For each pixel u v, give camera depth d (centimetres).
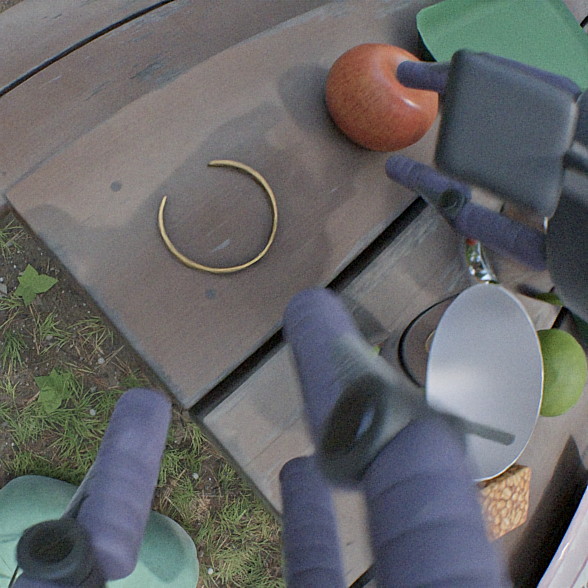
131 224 21.5
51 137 52.3
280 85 22.1
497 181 5.3
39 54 51.7
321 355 7.1
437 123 23.2
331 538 9.5
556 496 25.0
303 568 9.0
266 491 22.4
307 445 22.5
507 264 18.8
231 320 22.1
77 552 7.3
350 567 23.0
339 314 8.1
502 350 17.2
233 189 22.0
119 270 21.5
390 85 17.0
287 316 9.2
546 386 19.4
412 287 23.0
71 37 52.1
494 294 15.3
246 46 21.9
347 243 22.6
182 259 21.4
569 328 24.8
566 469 25.0
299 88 22.2
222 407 22.1
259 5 54.5
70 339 95.5
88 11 52.2
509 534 24.4
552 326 25.5
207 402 23.8
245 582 100.0
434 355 20.9
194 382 21.9
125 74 52.9
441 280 23.3
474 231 13.1
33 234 22.3
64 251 21.3
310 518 10.0
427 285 23.1
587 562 20.3
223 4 54.0
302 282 22.4
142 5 52.9
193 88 21.7
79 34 52.2
